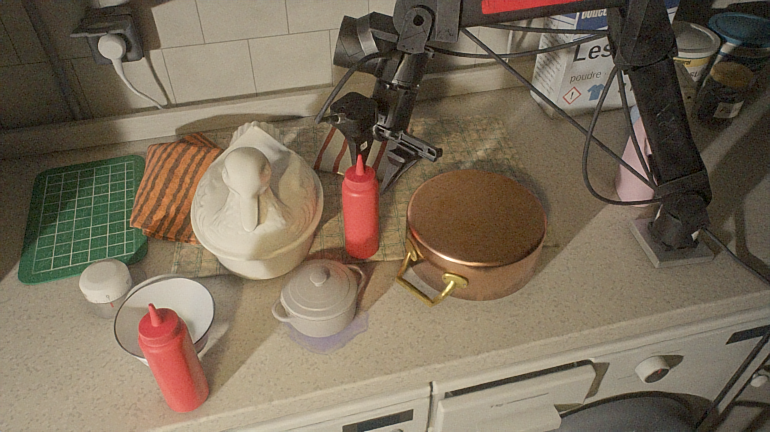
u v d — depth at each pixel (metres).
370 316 0.814
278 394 0.728
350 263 0.882
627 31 0.649
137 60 0.993
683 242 0.869
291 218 0.789
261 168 0.743
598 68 1.100
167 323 0.624
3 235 0.926
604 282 0.858
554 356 0.826
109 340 0.785
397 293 0.843
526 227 0.823
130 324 0.774
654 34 0.649
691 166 0.781
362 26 0.709
